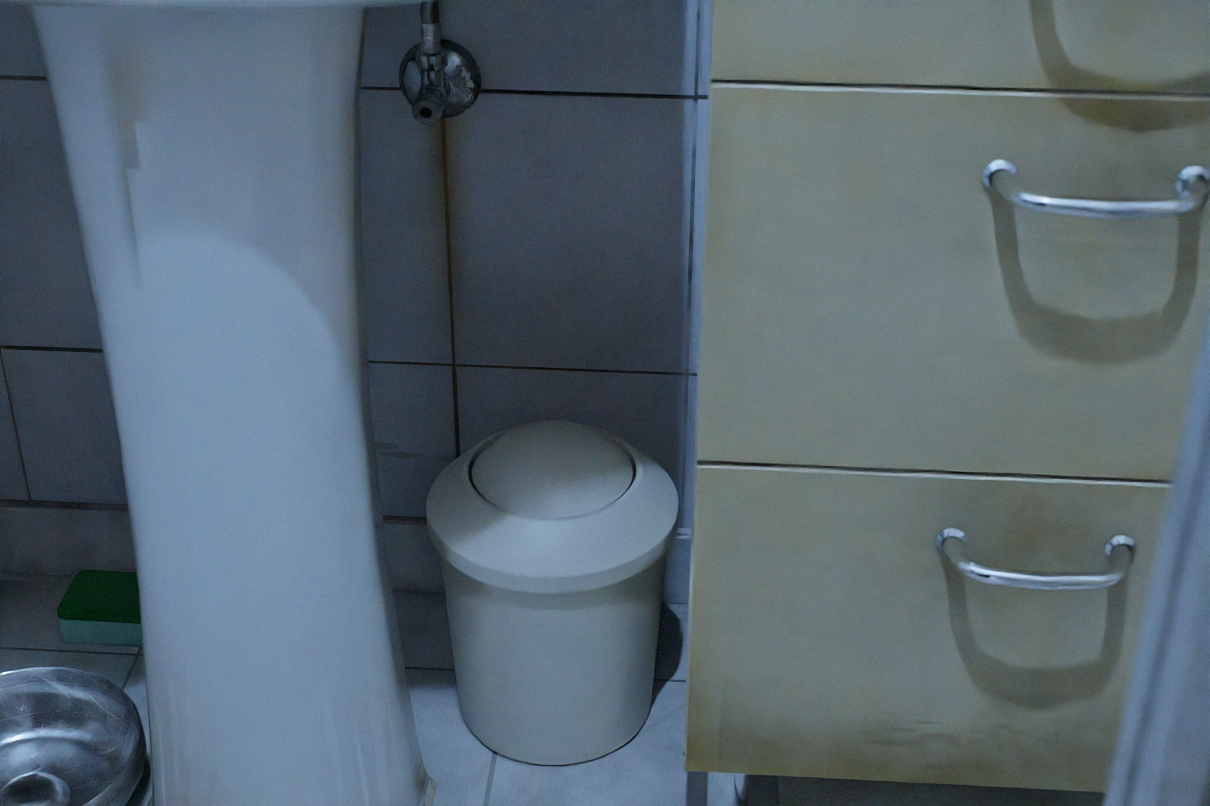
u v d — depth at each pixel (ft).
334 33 3.330
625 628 4.434
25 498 5.234
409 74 4.393
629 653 4.500
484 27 4.359
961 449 3.613
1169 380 3.493
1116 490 3.639
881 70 3.197
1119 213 3.149
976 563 3.633
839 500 3.701
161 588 3.910
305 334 3.581
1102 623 3.822
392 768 4.275
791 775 4.119
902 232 3.365
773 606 3.862
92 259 3.544
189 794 4.179
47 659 5.002
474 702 4.625
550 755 4.600
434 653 5.031
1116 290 3.397
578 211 4.607
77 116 3.353
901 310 3.453
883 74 3.201
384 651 4.155
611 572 4.258
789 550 3.779
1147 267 3.367
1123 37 3.133
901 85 3.235
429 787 4.544
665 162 4.516
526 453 4.367
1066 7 3.112
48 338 4.932
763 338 3.509
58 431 5.096
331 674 4.012
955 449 3.614
